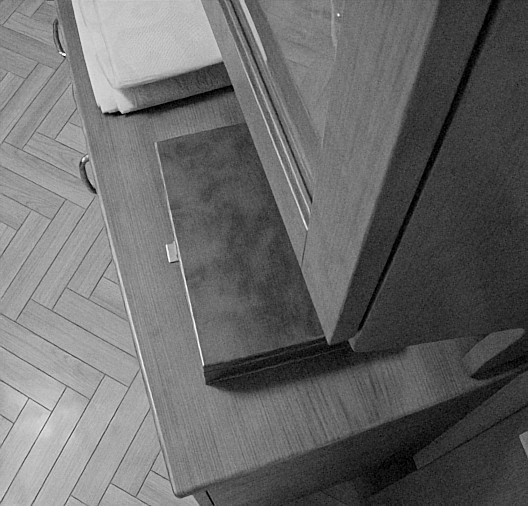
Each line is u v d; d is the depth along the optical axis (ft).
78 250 5.765
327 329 1.324
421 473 3.816
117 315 5.534
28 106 6.393
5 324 5.483
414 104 0.672
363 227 0.923
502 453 2.873
